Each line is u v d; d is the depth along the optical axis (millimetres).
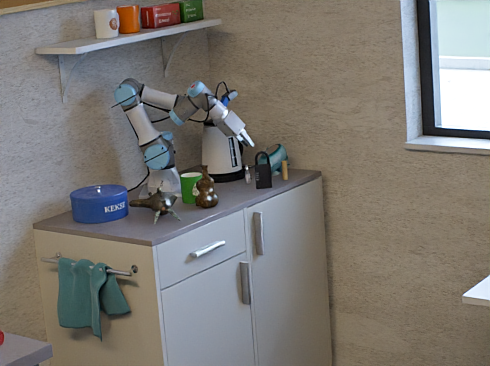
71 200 3917
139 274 3690
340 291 4555
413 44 4203
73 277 3795
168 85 4483
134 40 4002
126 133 4307
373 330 4503
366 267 4455
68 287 3803
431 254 4268
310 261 4390
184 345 3800
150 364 3757
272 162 4331
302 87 4439
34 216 3953
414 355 4415
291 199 4251
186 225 3776
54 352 4035
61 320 3846
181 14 4311
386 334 4470
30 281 3960
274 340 4233
